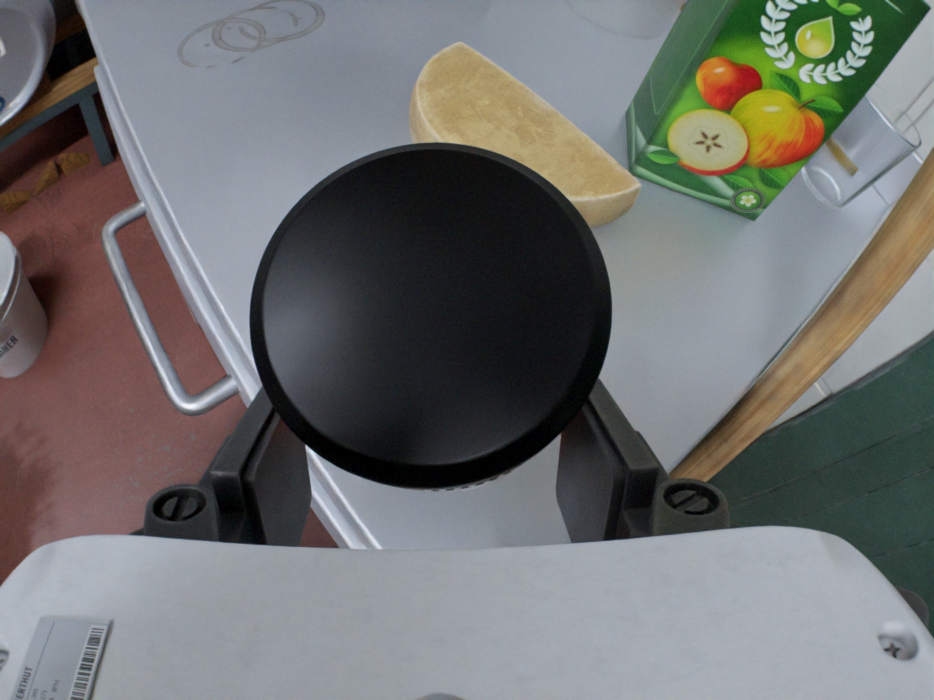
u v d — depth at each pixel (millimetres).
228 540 79
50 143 1261
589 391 95
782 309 297
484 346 95
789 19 191
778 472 669
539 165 260
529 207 101
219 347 266
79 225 1180
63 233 1161
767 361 278
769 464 678
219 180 256
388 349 95
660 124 272
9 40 708
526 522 220
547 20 371
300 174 267
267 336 95
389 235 100
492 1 369
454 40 337
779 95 232
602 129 325
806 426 594
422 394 93
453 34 340
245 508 85
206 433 1062
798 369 234
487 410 92
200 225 244
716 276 294
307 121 282
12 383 983
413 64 318
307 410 92
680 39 252
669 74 264
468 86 277
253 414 102
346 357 94
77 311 1093
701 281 290
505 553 51
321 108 288
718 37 214
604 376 254
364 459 91
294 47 308
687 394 259
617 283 277
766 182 289
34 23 714
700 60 229
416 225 100
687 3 248
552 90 332
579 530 110
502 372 94
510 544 215
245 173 261
